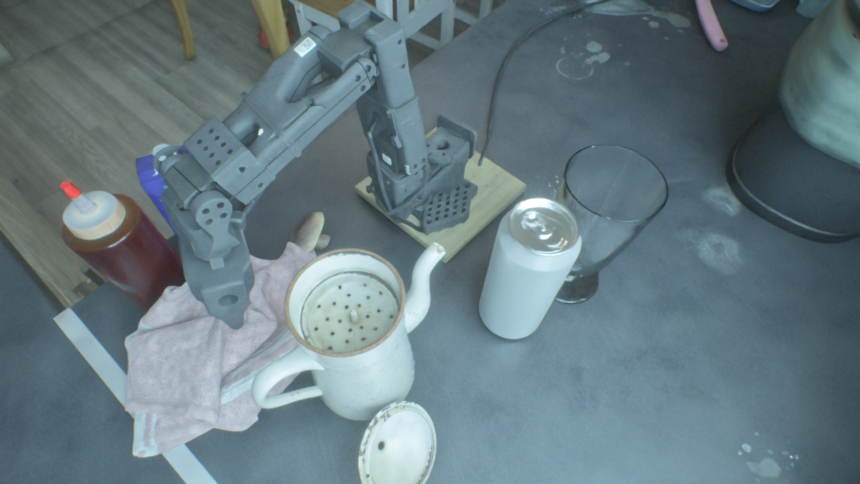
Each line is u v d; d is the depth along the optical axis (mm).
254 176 301
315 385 413
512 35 758
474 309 488
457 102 666
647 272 518
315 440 415
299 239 491
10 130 1884
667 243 540
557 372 453
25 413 422
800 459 415
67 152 1826
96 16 2329
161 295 433
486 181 568
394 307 349
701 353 467
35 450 406
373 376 348
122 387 435
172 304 419
